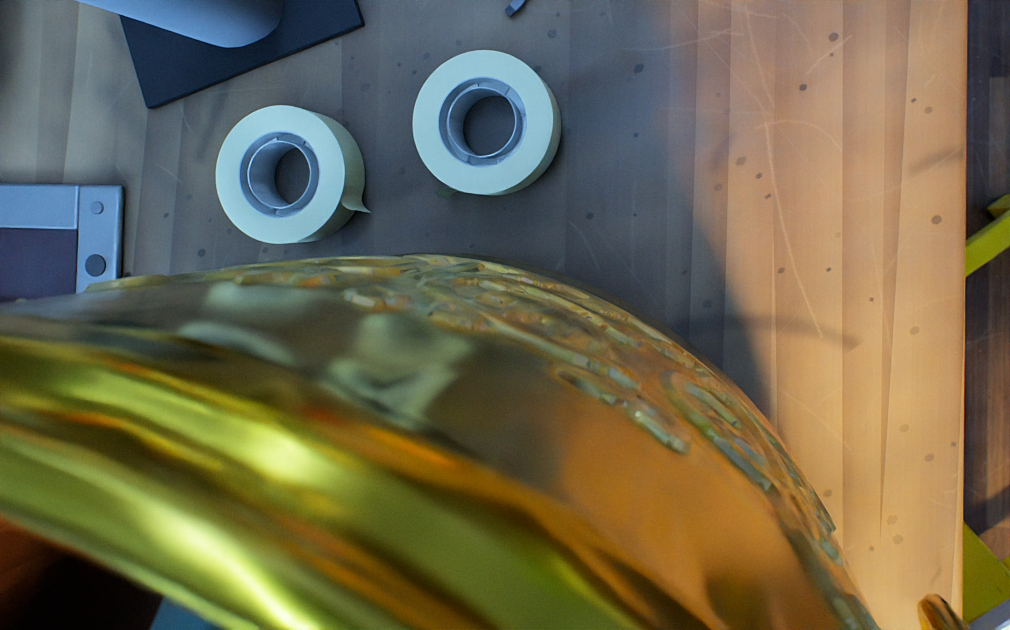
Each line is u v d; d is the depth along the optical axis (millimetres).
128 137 331
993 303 1156
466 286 165
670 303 293
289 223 298
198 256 325
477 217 306
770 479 142
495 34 307
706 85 293
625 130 298
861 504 280
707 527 98
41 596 251
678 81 295
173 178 328
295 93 320
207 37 302
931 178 280
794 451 285
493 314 136
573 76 302
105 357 70
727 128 292
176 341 80
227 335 90
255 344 89
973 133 1167
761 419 219
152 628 106
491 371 108
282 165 320
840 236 284
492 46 307
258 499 62
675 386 153
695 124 294
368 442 69
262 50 318
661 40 297
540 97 284
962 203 279
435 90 290
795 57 289
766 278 288
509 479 75
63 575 259
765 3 291
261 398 70
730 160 291
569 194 301
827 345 284
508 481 74
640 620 64
